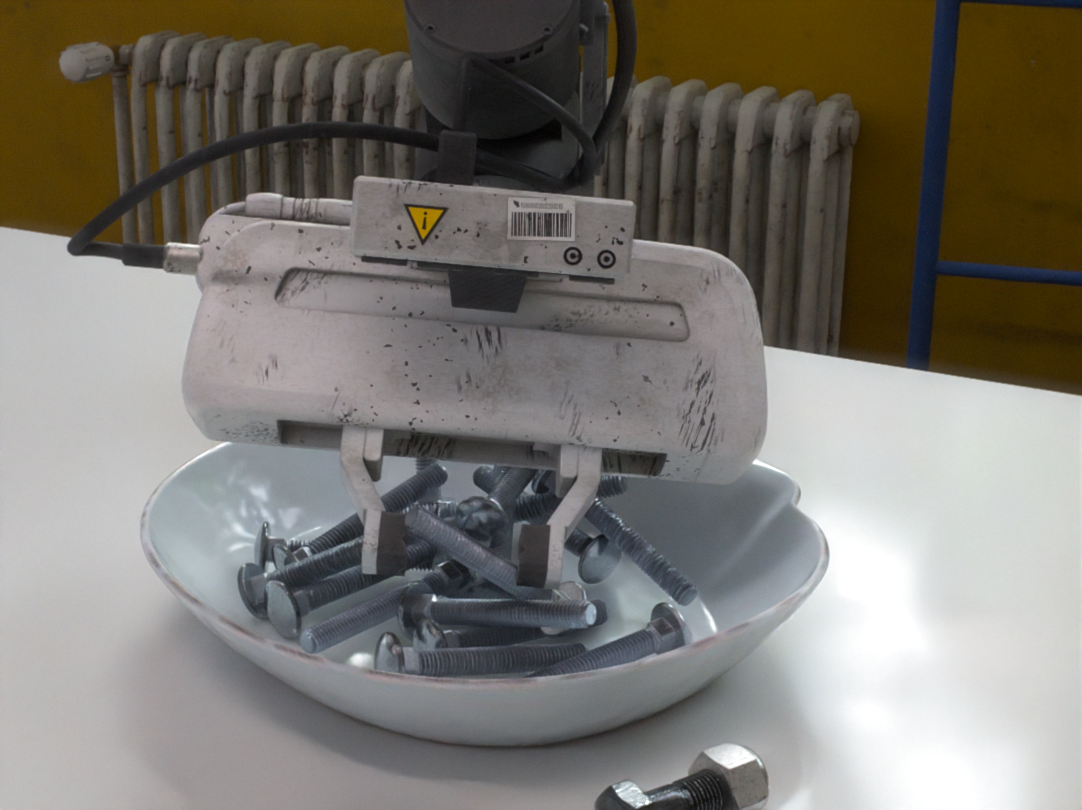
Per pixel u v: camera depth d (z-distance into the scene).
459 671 0.612
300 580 0.658
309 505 0.750
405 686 0.559
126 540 0.746
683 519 0.713
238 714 0.617
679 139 2.171
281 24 2.546
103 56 2.483
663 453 0.634
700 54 2.297
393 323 0.623
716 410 0.619
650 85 2.191
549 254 0.576
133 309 1.033
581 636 0.660
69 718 0.613
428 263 0.580
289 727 0.610
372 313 0.627
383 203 0.573
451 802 0.569
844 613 0.692
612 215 0.576
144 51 2.468
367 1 2.476
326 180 2.454
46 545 0.740
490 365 0.620
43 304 1.040
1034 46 2.119
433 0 0.595
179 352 0.965
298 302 0.626
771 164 2.126
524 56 0.592
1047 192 2.167
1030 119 2.148
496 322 0.629
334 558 0.653
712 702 0.628
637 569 0.712
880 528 0.765
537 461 0.639
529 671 0.626
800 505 0.787
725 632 0.588
